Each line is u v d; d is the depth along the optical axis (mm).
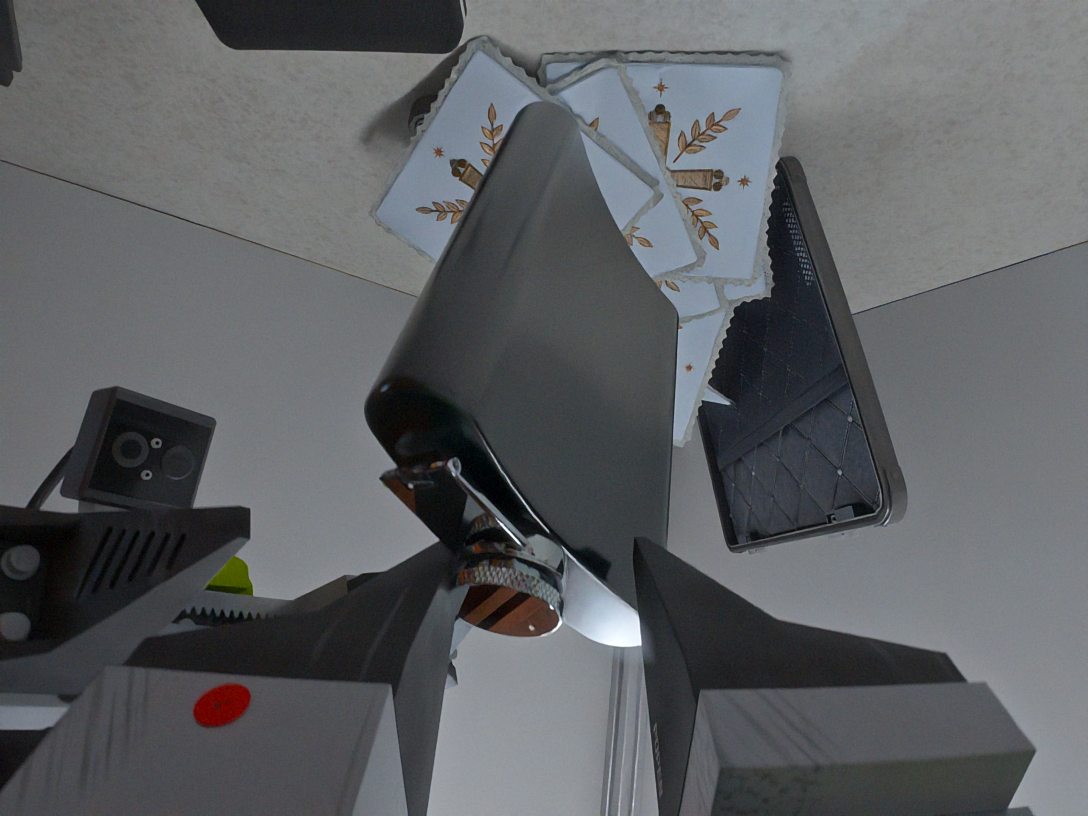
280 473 699
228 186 619
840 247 615
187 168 593
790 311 510
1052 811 458
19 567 117
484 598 115
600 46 414
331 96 484
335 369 757
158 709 69
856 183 518
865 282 674
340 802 60
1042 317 567
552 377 135
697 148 444
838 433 459
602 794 842
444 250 129
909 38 374
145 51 446
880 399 694
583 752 842
